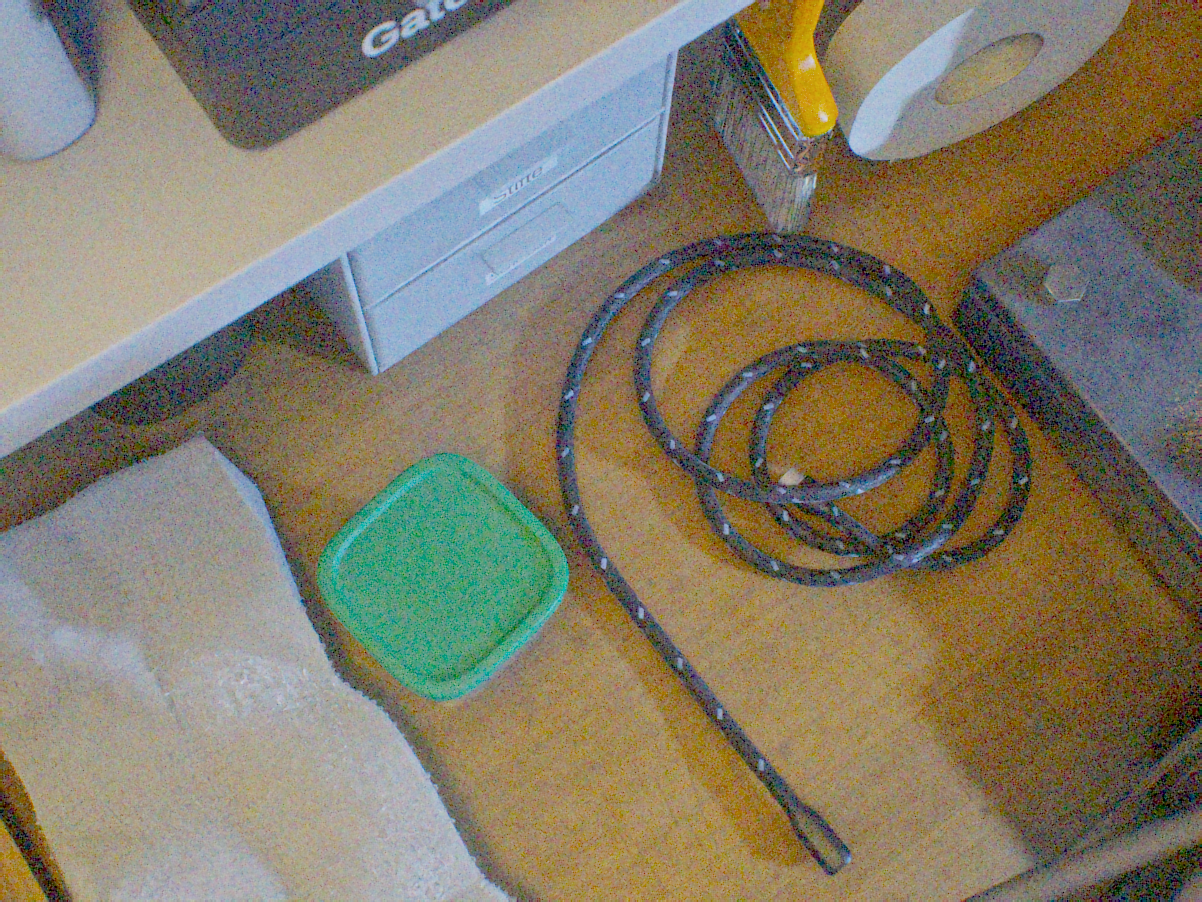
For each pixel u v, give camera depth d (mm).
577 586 749
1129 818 499
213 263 357
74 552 704
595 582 749
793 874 712
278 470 763
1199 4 845
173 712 682
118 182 363
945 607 749
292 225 361
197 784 676
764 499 743
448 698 651
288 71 343
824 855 705
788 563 754
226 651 686
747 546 748
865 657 741
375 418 771
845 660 741
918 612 748
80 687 681
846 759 728
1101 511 764
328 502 759
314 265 374
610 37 376
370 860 659
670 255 791
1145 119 825
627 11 378
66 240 358
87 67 371
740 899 709
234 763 679
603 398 776
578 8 378
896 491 765
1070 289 727
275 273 366
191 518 708
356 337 744
